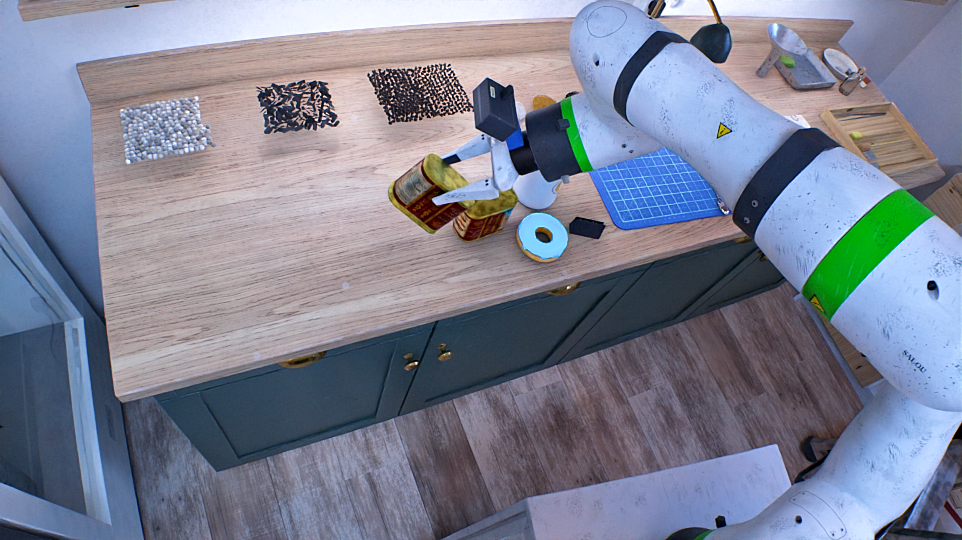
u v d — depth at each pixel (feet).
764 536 2.095
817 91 5.276
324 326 2.932
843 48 6.268
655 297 5.395
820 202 1.418
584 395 6.420
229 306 2.862
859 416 2.212
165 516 4.835
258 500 5.108
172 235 2.975
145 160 3.160
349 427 5.167
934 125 6.967
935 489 4.821
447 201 2.710
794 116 4.926
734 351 7.212
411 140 3.688
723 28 3.416
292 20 3.441
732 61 5.119
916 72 7.011
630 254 3.643
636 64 1.838
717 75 1.748
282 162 3.373
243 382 3.327
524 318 4.384
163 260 2.894
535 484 5.792
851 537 2.061
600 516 2.724
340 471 5.418
